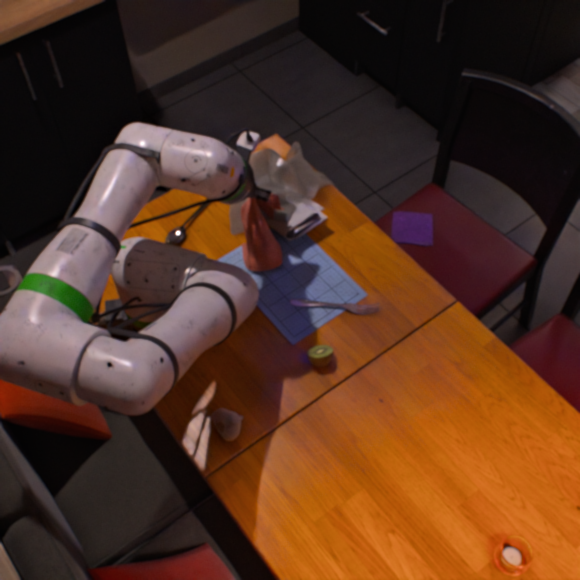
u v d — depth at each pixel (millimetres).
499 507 1470
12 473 1352
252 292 1508
